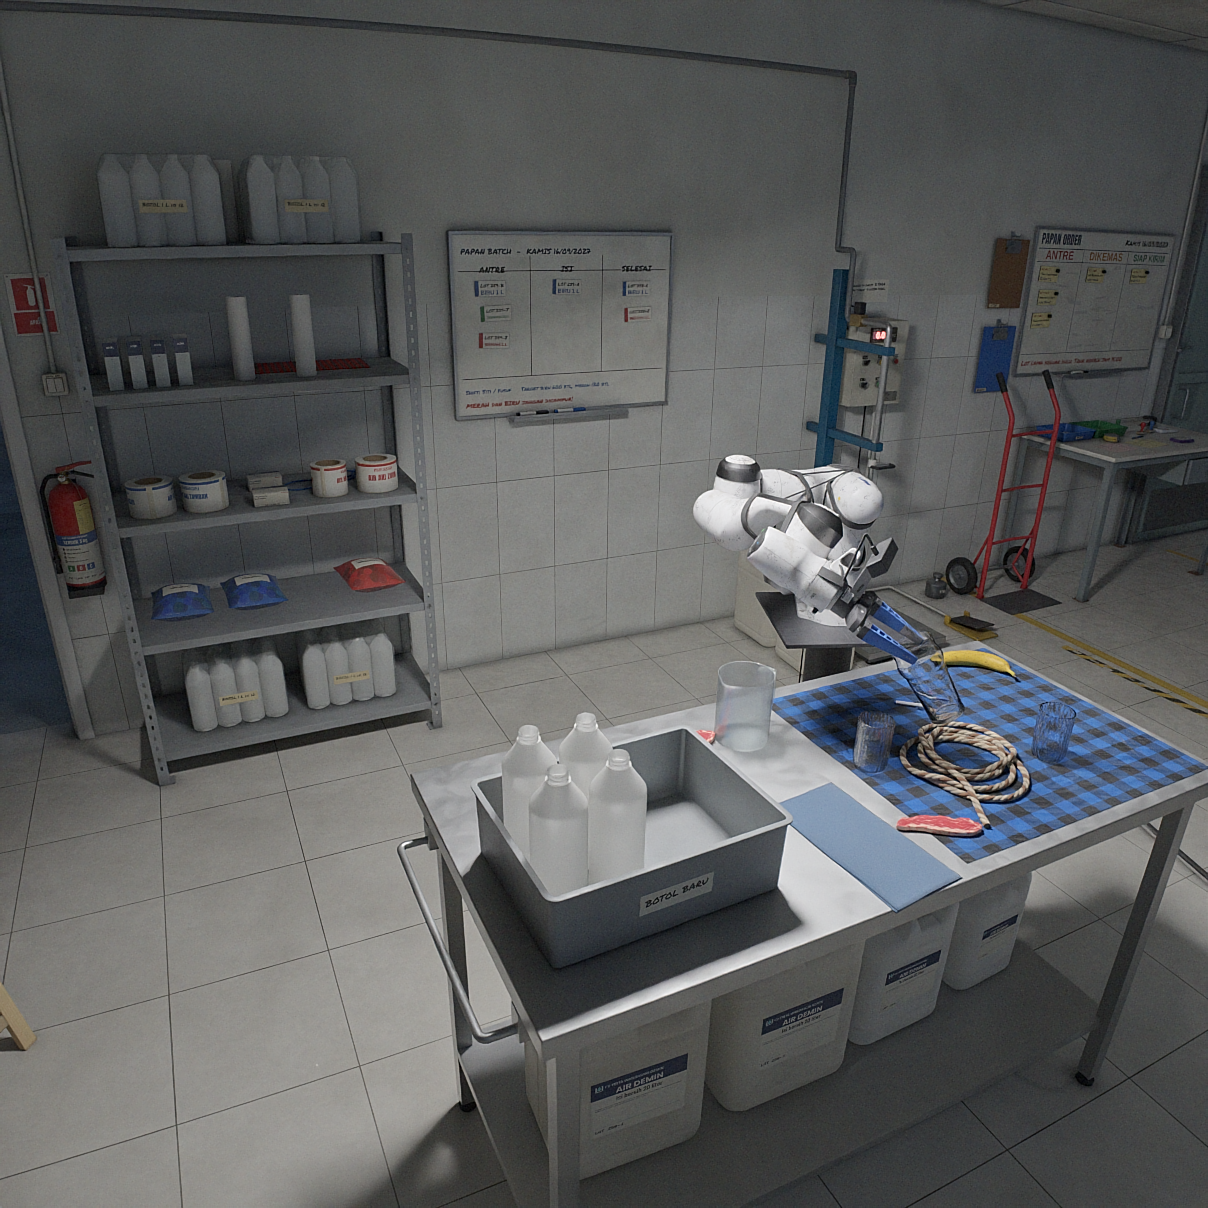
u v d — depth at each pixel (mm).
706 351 3848
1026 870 1449
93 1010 2154
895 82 3762
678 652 4062
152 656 3304
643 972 1206
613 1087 1515
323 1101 1950
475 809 1537
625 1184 1590
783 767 1670
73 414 2912
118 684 3292
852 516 2145
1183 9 3661
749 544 1930
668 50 3223
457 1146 1861
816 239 3879
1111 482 4422
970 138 4029
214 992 2224
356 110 2945
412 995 2237
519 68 3114
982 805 1563
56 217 2693
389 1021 2160
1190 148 4656
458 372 3404
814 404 4194
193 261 2903
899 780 1632
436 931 1370
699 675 3860
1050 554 5348
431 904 2543
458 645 3850
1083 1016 1943
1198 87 4525
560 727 3449
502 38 2971
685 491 4062
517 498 3720
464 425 3510
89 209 2723
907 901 1334
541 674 3846
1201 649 4165
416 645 3765
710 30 3348
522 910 1276
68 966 2281
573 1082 1199
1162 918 2507
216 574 3305
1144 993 2252
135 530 2712
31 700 3552
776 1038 1667
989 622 4419
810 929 1284
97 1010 2154
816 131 3690
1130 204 4609
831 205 3849
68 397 2888
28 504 2937
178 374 2677
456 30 2902
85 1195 1722
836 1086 1785
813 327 4037
